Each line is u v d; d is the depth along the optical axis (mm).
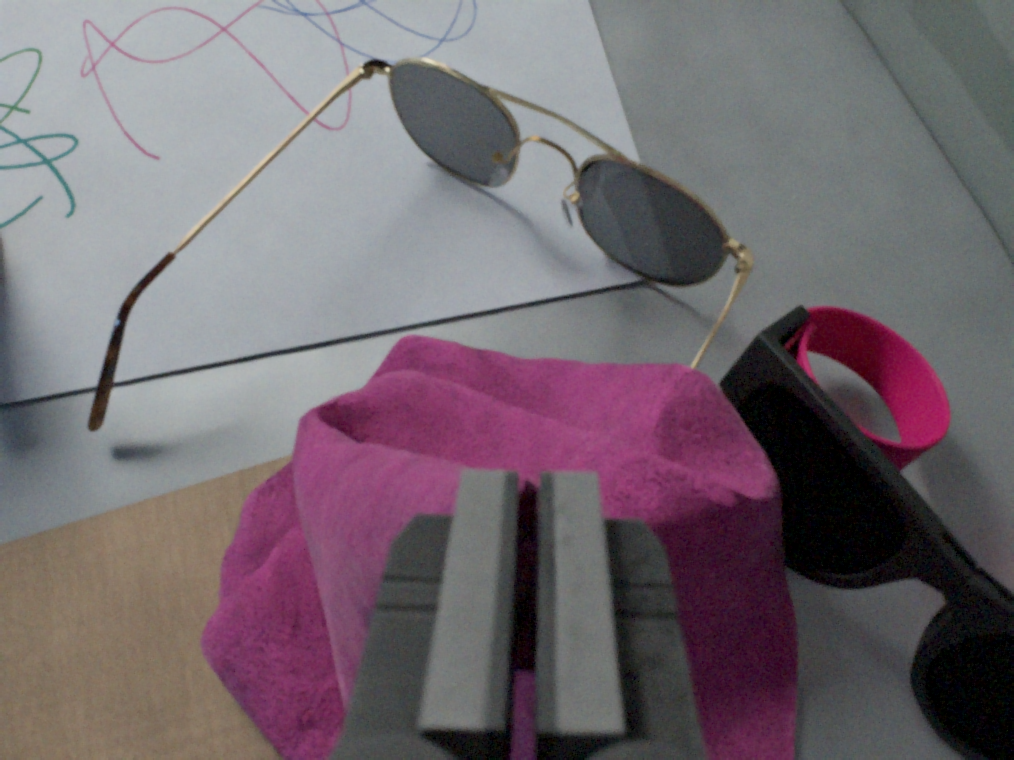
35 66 296
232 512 224
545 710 60
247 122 281
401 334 248
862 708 202
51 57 298
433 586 78
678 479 178
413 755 56
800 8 293
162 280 258
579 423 215
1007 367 236
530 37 291
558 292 250
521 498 92
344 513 152
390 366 235
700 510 178
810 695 204
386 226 262
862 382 236
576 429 203
